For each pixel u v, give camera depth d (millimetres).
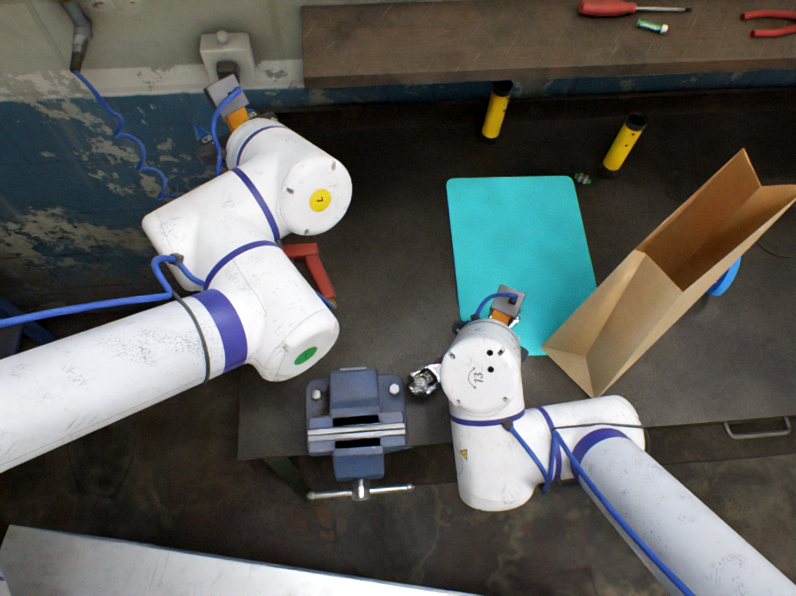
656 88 1240
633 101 1239
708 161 1234
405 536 1720
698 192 840
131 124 1211
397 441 841
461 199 1172
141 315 535
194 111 1193
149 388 512
